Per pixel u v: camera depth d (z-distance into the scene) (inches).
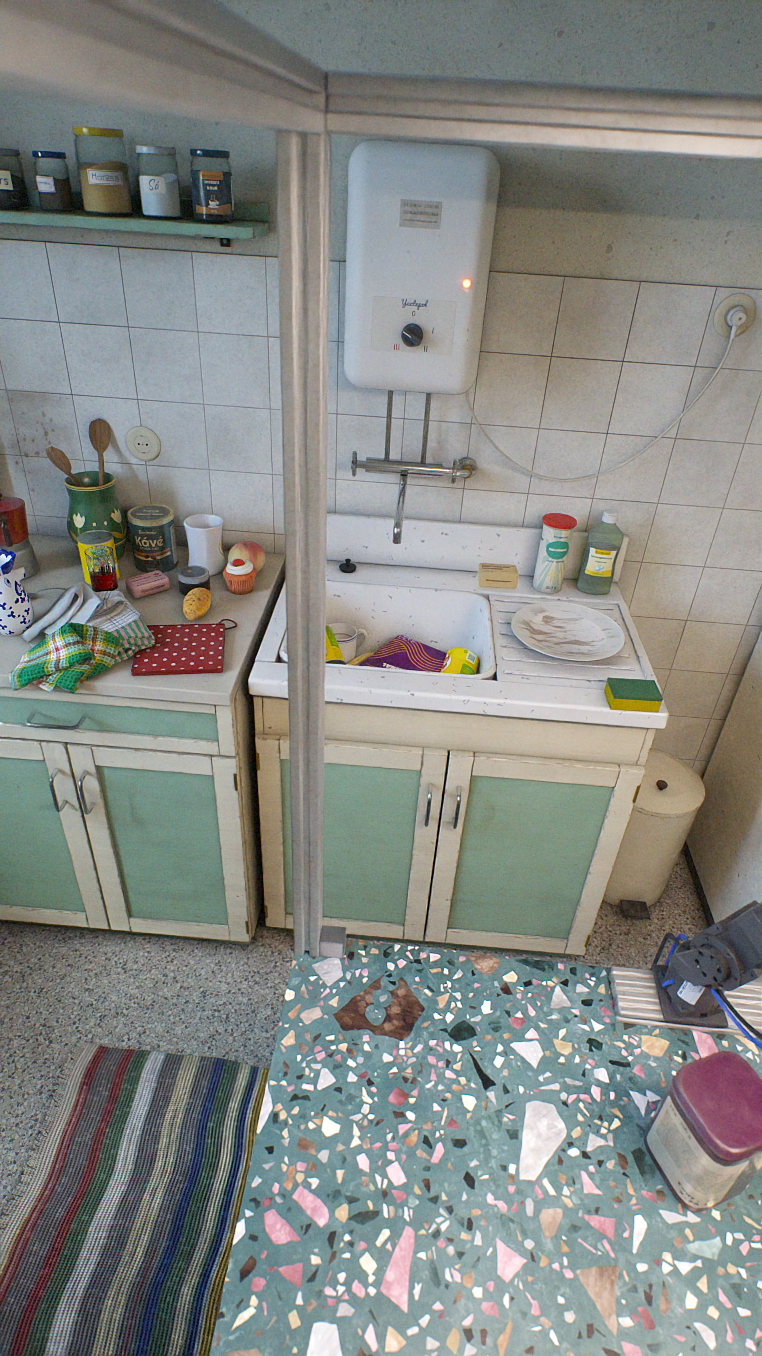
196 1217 56.62
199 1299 52.62
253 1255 26.05
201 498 71.76
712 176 55.09
